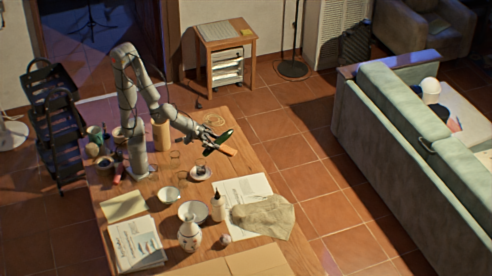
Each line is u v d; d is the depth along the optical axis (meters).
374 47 5.360
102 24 5.651
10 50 4.129
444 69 5.098
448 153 3.092
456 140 3.178
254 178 2.914
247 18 4.779
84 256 3.420
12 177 3.938
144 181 2.886
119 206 2.748
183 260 2.506
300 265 2.493
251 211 2.736
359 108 3.775
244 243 2.588
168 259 2.509
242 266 2.473
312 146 4.245
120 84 2.519
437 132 3.233
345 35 4.455
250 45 4.968
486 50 5.390
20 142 4.208
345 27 4.856
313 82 4.885
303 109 4.590
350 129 3.971
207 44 4.336
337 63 5.055
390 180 3.592
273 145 4.249
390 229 3.621
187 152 3.061
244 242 2.592
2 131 4.227
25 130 4.307
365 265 3.399
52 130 3.724
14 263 3.350
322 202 3.807
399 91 3.540
